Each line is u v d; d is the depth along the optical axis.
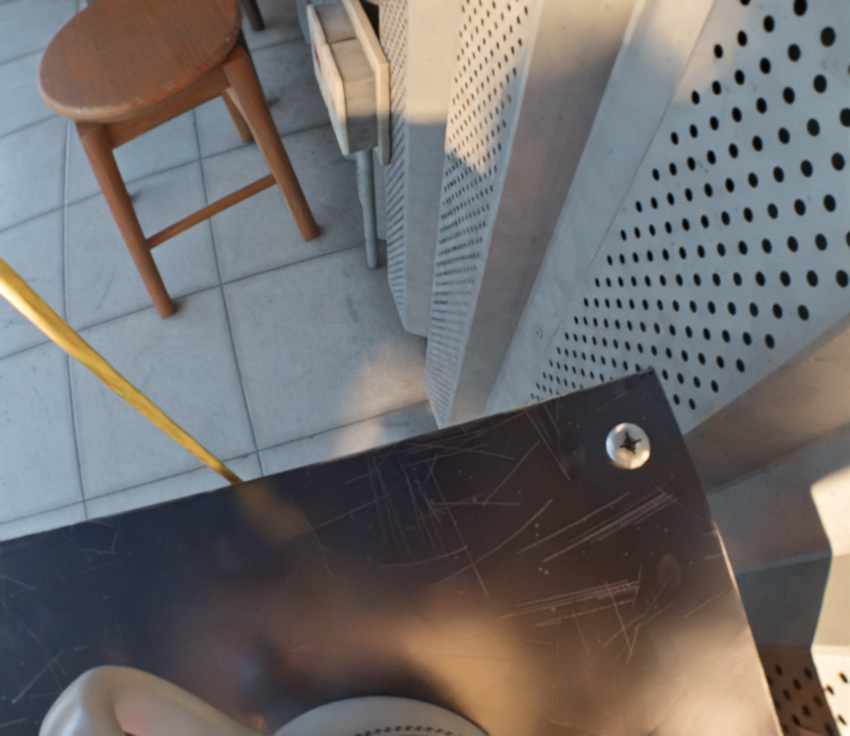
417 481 0.191
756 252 0.171
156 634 0.169
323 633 0.172
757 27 0.135
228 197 0.917
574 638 0.174
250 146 1.184
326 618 0.174
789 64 0.130
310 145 1.187
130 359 1.001
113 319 1.029
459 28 0.355
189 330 1.025
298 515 0.186
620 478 0.193
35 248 1.083
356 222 1.117
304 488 0.189
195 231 1.102
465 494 0.190
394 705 0.149
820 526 0.214
